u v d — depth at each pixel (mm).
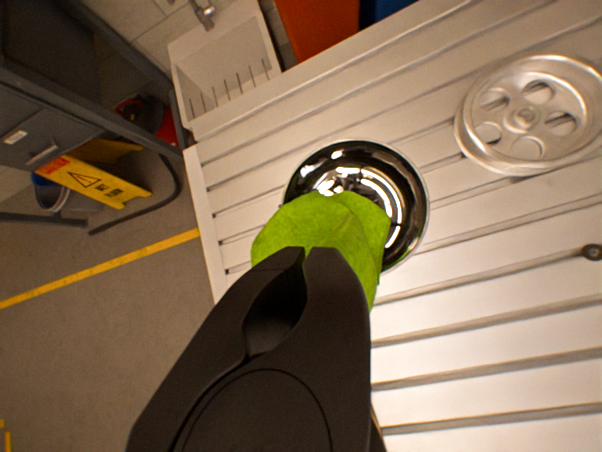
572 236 239
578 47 257
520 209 255
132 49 1040
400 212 289
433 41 305
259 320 101
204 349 79
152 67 1139
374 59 326
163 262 1359
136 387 1308
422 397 260
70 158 1092
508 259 252
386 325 280
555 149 247
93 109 757
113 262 1477
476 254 262
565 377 227
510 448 233
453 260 268
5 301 1765
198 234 1309
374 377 277
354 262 186
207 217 380
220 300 99
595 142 220
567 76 246
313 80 351
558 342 232
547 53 240
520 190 257
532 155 257
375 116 323
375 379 276
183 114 1031
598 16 255
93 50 894
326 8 663
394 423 265
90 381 1414
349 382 63
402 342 274
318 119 340
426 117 296
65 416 1441
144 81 1274
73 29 839
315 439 54
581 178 242
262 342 104
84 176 1207
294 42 741
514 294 247
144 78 1258
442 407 254
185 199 1368
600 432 215
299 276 133
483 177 269
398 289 281
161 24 1035
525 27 275
